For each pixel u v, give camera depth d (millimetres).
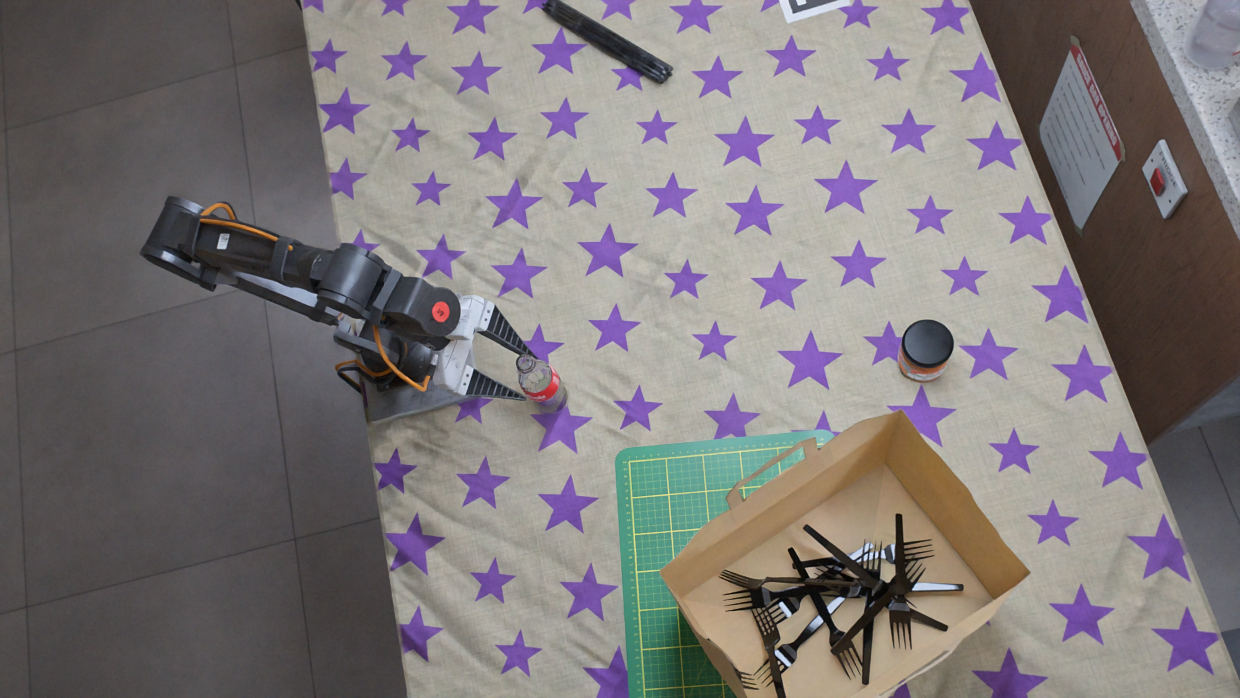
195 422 2532
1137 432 1488
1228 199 1450
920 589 1444
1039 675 1413
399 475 1616
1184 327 1689
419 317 1319
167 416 2547
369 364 1586
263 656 2343
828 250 1629
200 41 2861
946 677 1428
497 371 1644
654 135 1728
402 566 1574
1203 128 1466
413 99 1811
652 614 1502
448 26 1845
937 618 1448
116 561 2455
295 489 2448
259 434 2501
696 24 1779
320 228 2642
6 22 2971
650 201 1694
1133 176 1728
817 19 1750
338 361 2528
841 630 1461
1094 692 1398
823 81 1715
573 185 1721
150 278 2665
